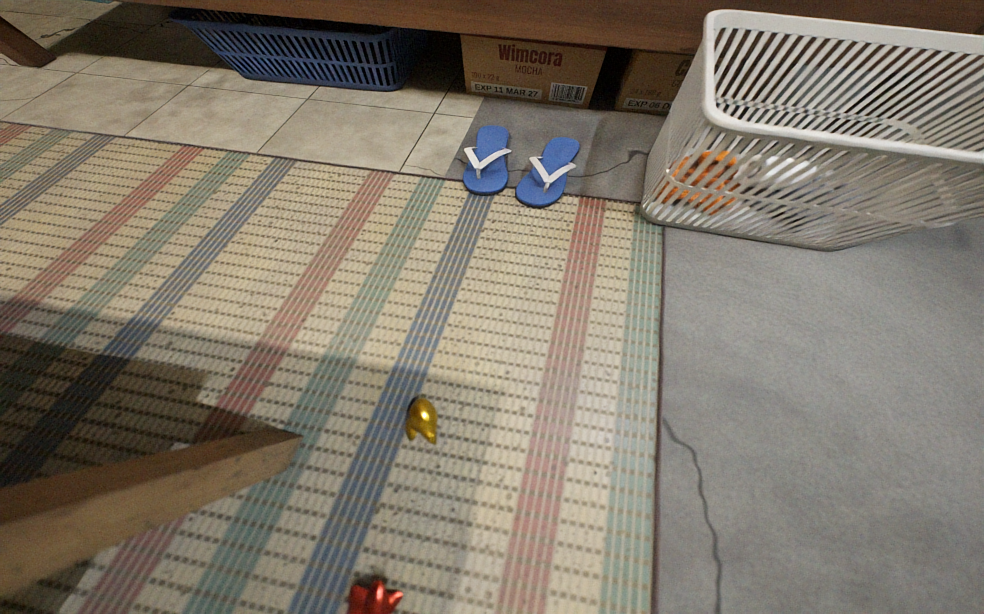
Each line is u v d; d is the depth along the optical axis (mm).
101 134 627
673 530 334
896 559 324
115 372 410
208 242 505
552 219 534
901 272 488
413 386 400
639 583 314
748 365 418
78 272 481
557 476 357
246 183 571
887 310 457
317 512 340
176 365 414
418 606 303
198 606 302
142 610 303
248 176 576
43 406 390
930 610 305
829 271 488
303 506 342
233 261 492
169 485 220
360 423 382
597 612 303
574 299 460
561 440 374
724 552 326
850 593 311
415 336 432
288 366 412
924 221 384
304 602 304
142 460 234
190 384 403
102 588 310
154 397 395
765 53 434
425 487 349
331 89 711
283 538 327
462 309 451
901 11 392
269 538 329
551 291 469
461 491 347
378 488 348
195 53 781
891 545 329
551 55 584
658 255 497
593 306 454
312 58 640
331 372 408
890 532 334
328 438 374
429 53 786
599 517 337
